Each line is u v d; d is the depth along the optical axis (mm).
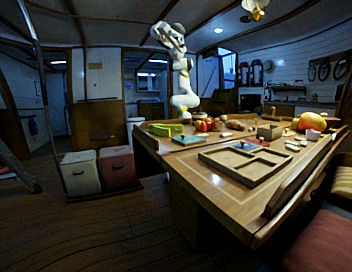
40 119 2919
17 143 1916
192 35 2306
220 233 735
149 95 5346
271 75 2477
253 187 225
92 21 1510
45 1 1162
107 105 2628
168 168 347
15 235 758
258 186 230
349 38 1428
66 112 3674
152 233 887
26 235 751
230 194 217
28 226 809
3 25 1513
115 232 862
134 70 4796
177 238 847
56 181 1426
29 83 2528
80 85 2303
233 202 197
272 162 286
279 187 164
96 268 588
